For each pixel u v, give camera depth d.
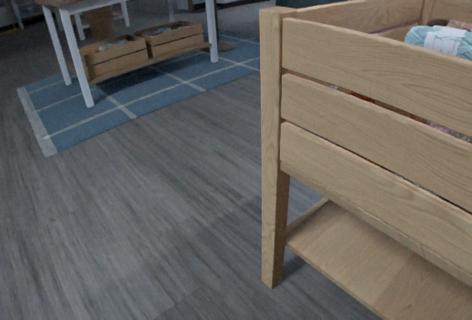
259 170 1.336
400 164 0.398
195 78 2.221
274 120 0.555
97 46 2.150
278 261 0.818
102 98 2.066
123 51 2.005
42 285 0.908
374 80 0.376
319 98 0.461
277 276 0.862
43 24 5.602
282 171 0.631
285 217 0.728
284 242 0.787
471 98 0.290
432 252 0.414
